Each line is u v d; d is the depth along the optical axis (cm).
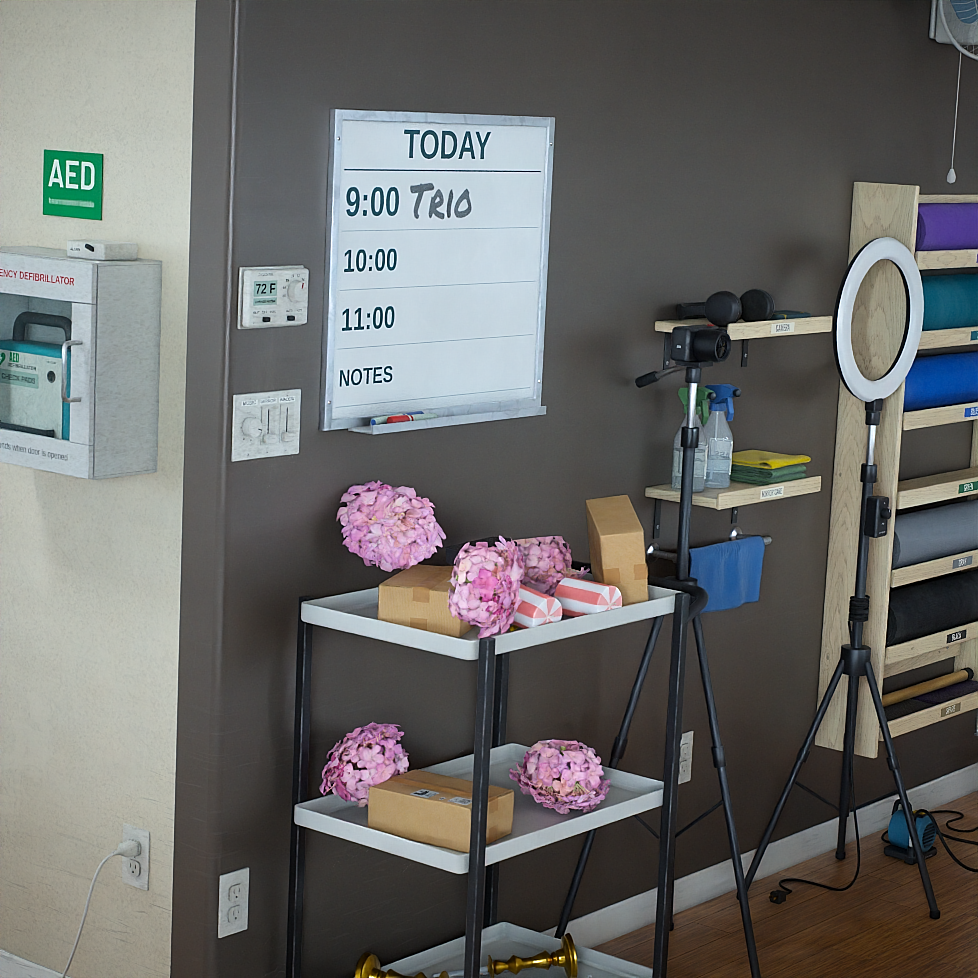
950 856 584.0
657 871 527.6
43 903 462.5
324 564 428.4
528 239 459.7
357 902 448.5
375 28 419.5
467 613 397.7
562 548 441.0
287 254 410.1
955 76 582.6
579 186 471.5
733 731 544.3
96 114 431.7
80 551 445.9
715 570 512.2
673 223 498.3
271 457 413.9
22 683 460.2
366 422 429.8
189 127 417.0
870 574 559.1
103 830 449.3
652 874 526.2
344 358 423.6
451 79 437.2
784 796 543.3
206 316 404.6
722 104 506.3
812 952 512.6
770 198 525.8
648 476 503.9
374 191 423.7
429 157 434.0
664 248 497.0
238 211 399.6
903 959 511.0
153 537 432.9
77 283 414.8
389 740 426.8
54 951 461.8
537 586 435.0
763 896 547.7
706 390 495.0
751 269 523.8
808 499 556.0
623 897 518.5
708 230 508.7
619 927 516.3
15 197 447.9
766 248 527.3
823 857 578.5
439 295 441.5
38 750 459.1
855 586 541.9
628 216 485.6
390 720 448.7
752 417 532.4
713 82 502.6
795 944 517.1
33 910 464.7
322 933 441.9
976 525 587.6
